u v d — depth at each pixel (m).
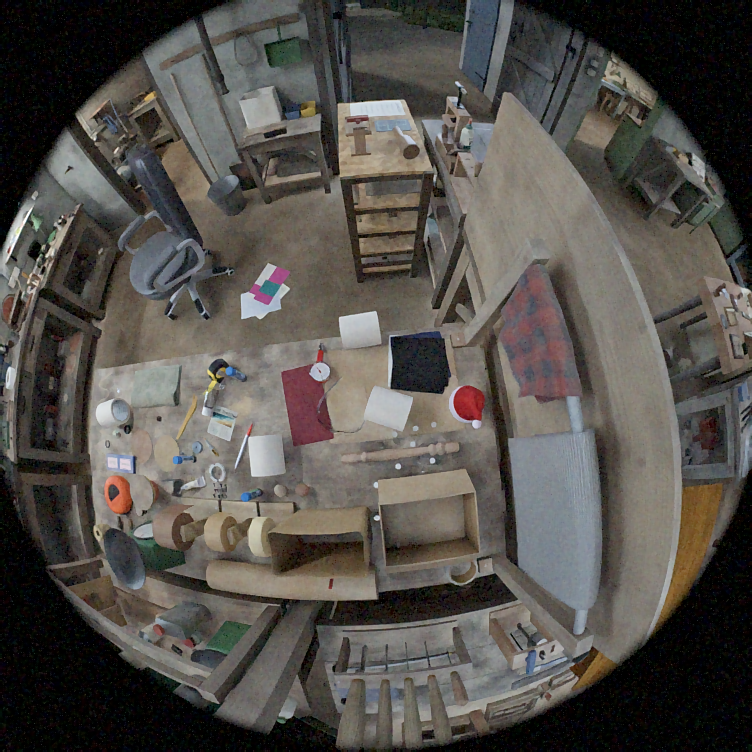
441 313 1.517
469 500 0.663
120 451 0.788
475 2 1.528
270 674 0.341
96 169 1.435
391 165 1.045
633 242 1.951
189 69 1.019
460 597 0.717
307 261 1.921
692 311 1.739
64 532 1.160
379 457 0.746
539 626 0.506
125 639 0.273
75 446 1.426
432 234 1.702
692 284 1.827
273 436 0.722
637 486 0.284
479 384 0.822
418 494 0.636
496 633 0.522
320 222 2.022
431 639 0.574
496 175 0.615
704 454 1.197
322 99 1.496
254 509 0.717
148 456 0.782
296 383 0.837
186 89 1.177
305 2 0.730
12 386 0.847
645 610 0.180
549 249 0.477
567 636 0.261
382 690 0.366
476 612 0.604
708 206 1.447
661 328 1.701
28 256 1.127
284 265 1.921
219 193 2.003
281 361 0.862
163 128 2.589
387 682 0.396
